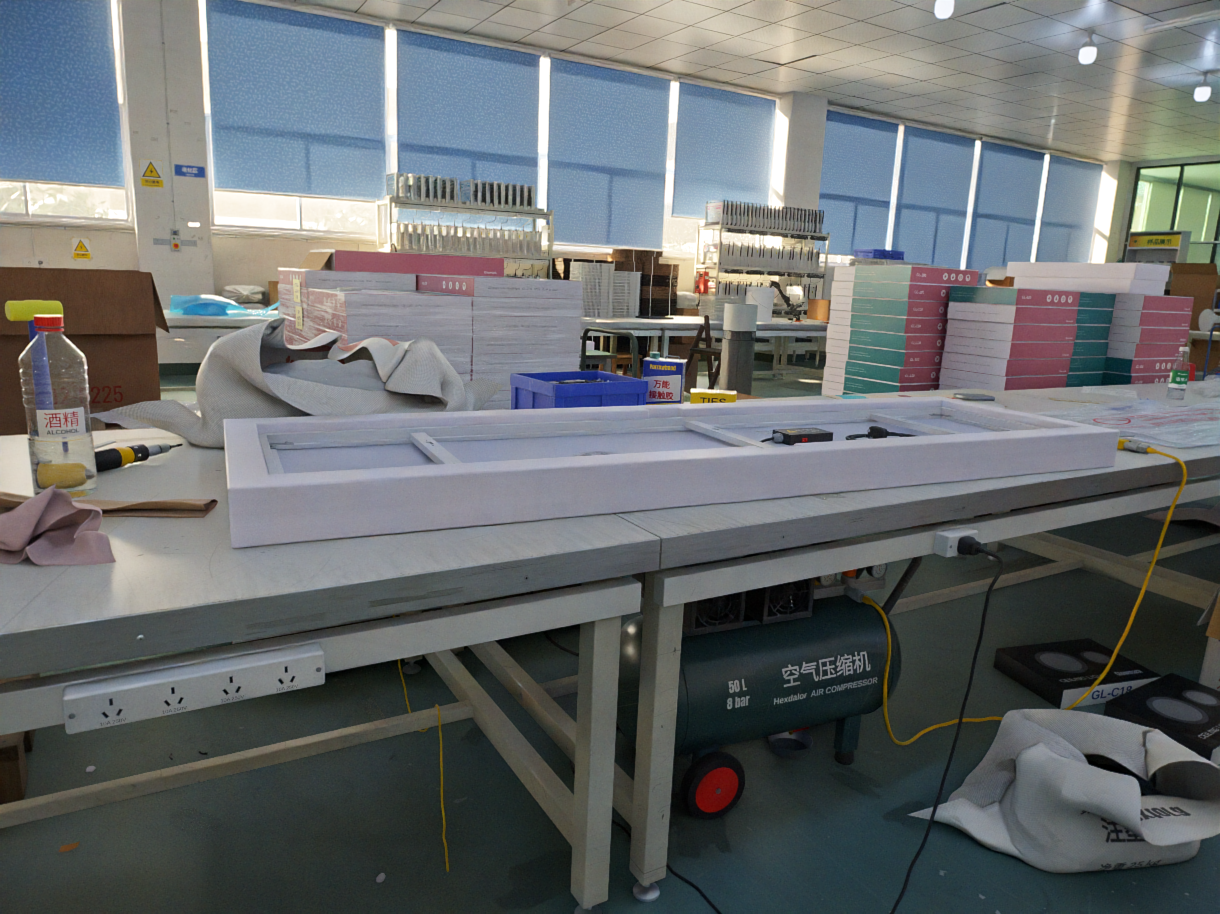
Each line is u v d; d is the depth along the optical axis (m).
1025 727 1.790
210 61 7.874
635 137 10.336
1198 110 10.999
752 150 11.272
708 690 1.681
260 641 1.032
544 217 9.314
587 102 9.915
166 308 7.920
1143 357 4.423
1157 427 2.524
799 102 11.201
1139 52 8.575
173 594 0.975
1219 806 1.524
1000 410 2.175
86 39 7.351
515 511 1.307
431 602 1.097
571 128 9.882
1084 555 3.044
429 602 1.096
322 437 1.616
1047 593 3.132
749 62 9.782
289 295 4.070
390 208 8.485
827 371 4.976
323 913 1.432
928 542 1.632
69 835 1.592
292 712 2.078
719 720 1.700
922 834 1.709
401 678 2.135
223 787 1.766
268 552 1.133
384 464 1.492
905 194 12.909
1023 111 11.668
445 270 4.167
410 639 1.110
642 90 10.248
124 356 4.096
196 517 1.272
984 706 2.253
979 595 3.084
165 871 1.512
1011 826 1.654
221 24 7.854
